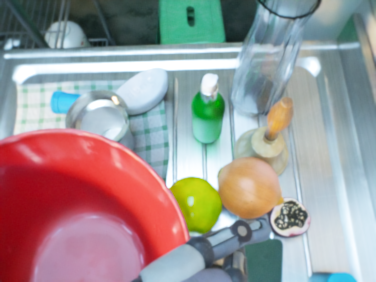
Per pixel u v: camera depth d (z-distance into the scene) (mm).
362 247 411
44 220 413
